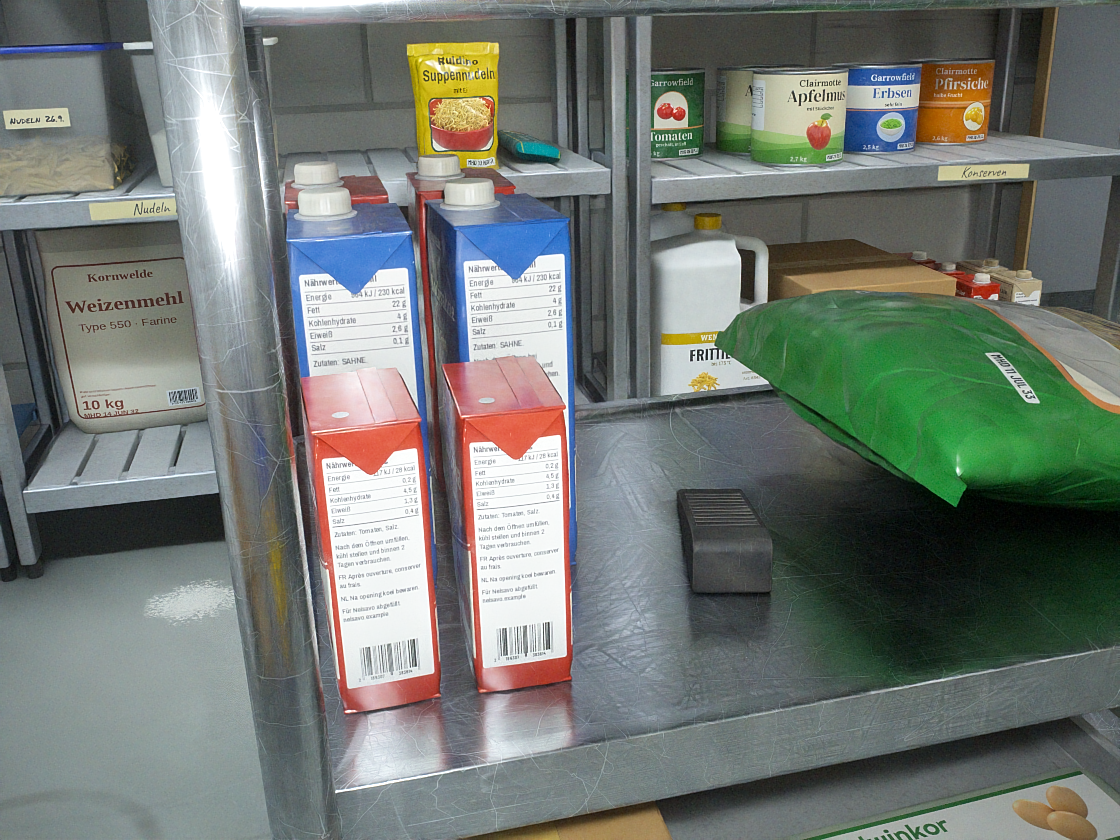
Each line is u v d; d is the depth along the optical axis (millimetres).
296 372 756
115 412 1842
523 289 526
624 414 808
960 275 1992
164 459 1742
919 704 468
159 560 1752
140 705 1376
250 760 1266
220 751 1284
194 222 305
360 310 506
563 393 551
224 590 1653
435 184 642
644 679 486
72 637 1535
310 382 476
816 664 493
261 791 1214
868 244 2334
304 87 1972
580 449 747
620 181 1683
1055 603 538
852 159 1844
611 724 442
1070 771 762
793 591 556
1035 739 899
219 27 290
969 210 2361
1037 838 700
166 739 1308
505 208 553
